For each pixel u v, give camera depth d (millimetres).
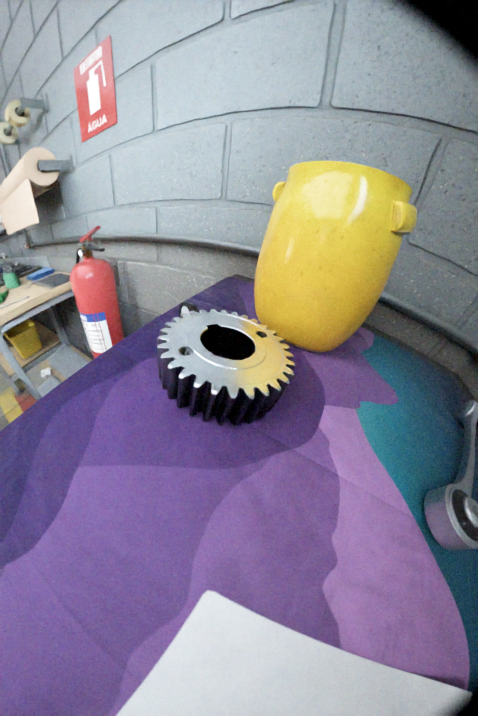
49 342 1659
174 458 132
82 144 405
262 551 83
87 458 133
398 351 217
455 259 113
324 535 81
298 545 81
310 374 185
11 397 1438
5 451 132
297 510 97
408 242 162
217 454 133
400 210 70
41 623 54
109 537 95
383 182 67
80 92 263
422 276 168
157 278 632
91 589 72
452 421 110
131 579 77
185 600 68
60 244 860
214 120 224
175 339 166
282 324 208
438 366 187
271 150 215
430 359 202
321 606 53
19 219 643
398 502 79
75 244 785
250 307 298
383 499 85
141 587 74
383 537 68
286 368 136
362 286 124
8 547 82
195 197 376
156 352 216
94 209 583
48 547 87
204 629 56
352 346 224
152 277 642
